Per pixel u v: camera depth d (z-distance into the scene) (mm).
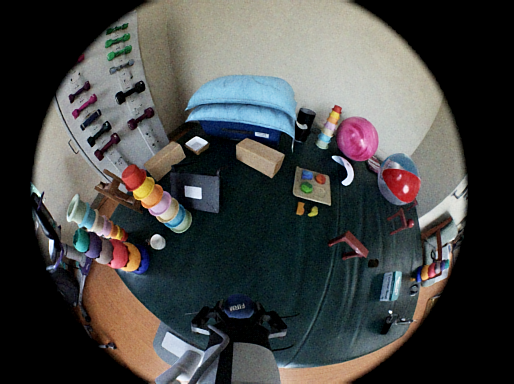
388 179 420
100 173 449
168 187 518
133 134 608
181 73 1007
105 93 254
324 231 422
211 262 360
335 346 144
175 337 265
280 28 416
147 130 691
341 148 627
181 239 394
